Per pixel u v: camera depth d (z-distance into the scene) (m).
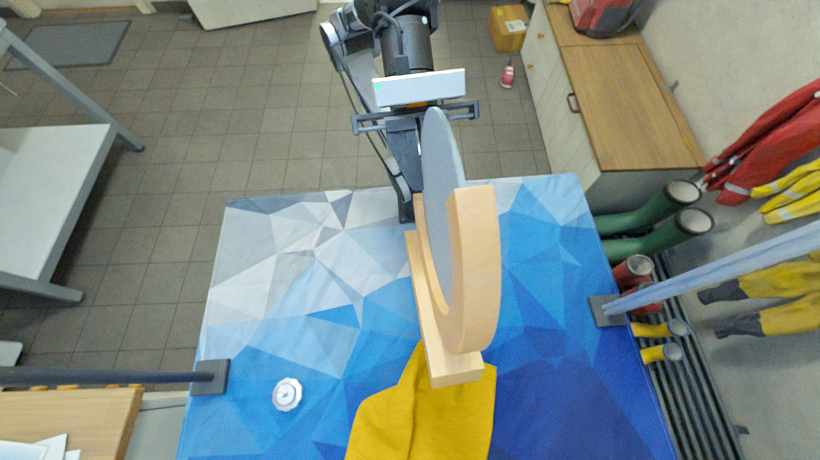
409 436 0.523
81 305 1.495
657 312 1.341
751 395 1.110
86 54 2.255
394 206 0.758
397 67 0.309
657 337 1.262
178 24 2.393
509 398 0.582
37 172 1.540
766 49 1.026
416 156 0.380
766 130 0.914
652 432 0.556
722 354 1.210
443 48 2.227
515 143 1.860
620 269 1.222
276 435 0.564
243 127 1.947
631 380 0.591
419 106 0.368
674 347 1.149
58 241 1.406
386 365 0.609
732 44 1.133
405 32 0.340
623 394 0.582
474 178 1.761
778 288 0.926
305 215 0.751
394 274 0.686
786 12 0.968
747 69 1.085
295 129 1.934
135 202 1.731
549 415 0.570
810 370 0.940
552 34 1.635
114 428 0.540
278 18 2.404
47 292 1.354
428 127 0.302
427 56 0.354
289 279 0.685
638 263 1.227
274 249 0.716
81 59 2.233
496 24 2.155
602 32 1.508
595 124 1.317
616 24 1.466
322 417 0.574
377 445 0.545
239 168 1.817
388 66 0.357
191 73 2.161
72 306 1.494
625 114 1.338
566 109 1.516
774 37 1.002
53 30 2.378
